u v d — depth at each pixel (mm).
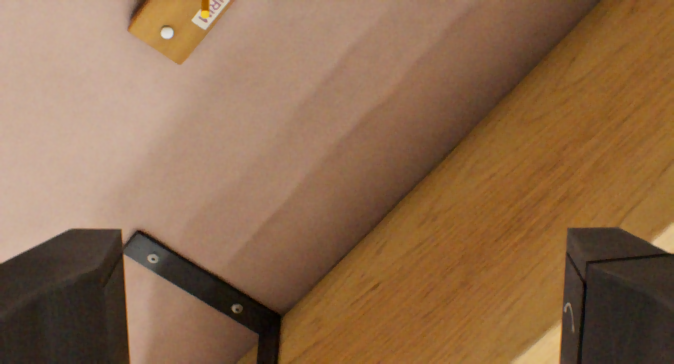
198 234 812
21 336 165
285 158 776
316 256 820
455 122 759
